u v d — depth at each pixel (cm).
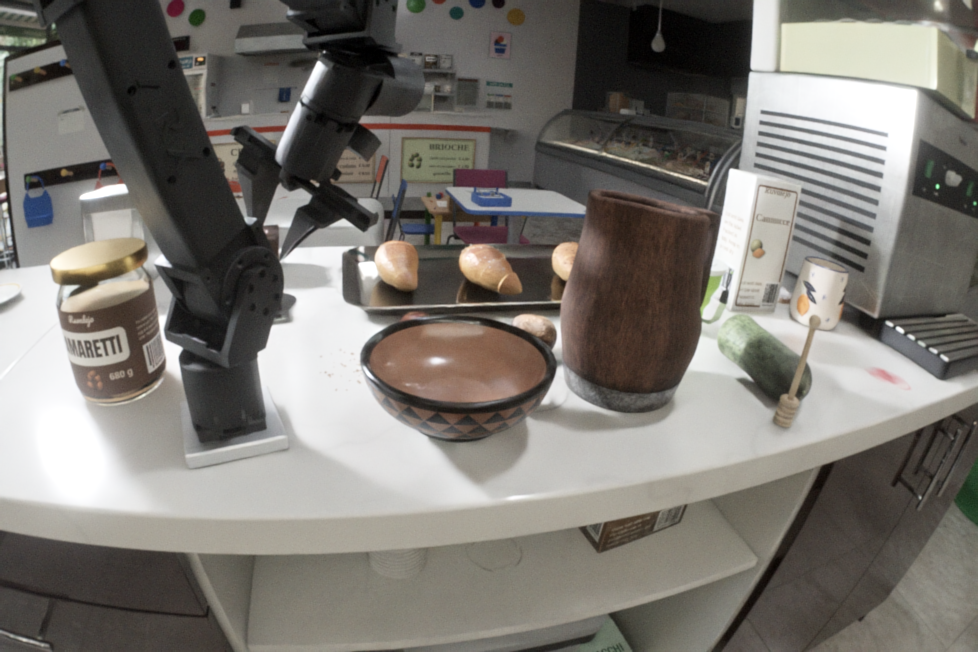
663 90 757.6
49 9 15.8
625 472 36.3
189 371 31.6
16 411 33.6
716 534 66.8
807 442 40.0
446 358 44.1
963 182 57.9
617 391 42.6
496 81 700.1
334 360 49.2
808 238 77.1
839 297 63.1
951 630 88.9
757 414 44.2
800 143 75.8
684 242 37.7
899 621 100.0
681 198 407.8
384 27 36.7
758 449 39.0
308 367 47.5
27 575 32.3
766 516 61.3
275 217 124.7
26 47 312.2
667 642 82.3
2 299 55.2
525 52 690.7
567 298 44.2
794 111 75.8
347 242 119.9
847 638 100.2
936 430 59.6
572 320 43.2
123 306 35.5
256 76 618.5
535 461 37.2
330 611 52.4
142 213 27.3
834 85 65.1
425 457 36.8
